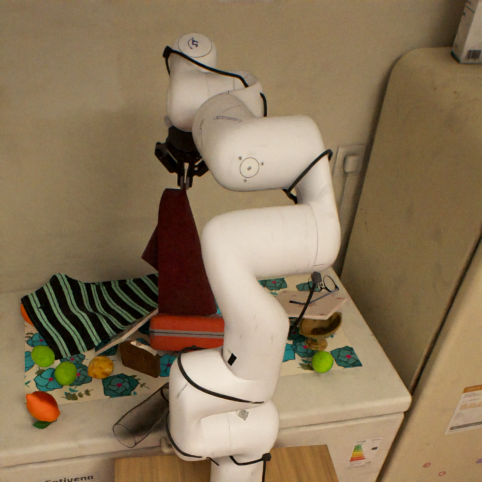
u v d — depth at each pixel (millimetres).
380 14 1336
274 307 698
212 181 1572
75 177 1498
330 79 1425
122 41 1286
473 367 1388
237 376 774
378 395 1353
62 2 1213
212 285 689
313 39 1351
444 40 1403
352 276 1749
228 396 776
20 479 1322
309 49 1366
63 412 1318
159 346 1305
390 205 1474
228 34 1312
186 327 1287
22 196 1511
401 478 1730
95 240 1644
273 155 681
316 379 1389
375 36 1369
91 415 1312
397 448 1622
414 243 1388
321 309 1413
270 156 681
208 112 741
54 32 1251
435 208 1285
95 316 1460
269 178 700
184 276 1301
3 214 1539
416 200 1354
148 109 1403
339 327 1410
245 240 666
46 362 1384
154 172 1525
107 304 1575
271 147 677
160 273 1297
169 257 1265
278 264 690
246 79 861
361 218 1640
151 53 1314
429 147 1276
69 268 1698
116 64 1318
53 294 1489
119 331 1467
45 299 1479
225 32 1308
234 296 673
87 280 1740
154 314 1379
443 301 1303
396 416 1399
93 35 1268
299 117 688
